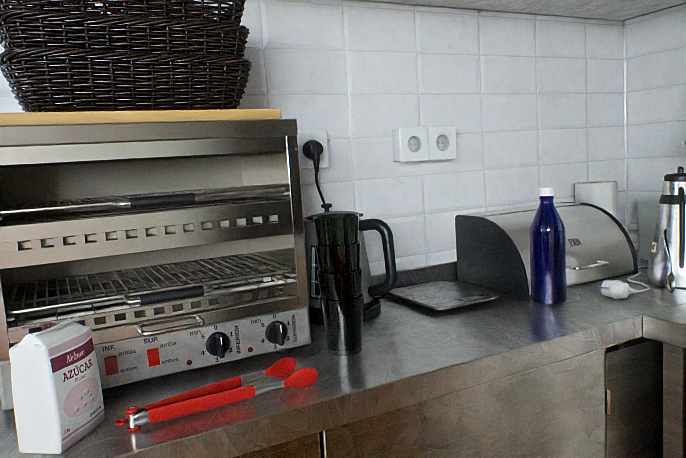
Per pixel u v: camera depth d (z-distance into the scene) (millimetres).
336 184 1375
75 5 831
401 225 1465
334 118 1359
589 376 1079
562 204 1593
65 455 695
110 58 850
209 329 925
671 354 1111
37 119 801
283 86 1296
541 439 1032
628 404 1169
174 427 752
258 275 967
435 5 1444
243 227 940
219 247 1191
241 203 1015
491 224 1377
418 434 907
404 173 1459
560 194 1713
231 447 751
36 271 1041
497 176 1598
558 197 1712
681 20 1625
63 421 698
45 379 687
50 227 812
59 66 825
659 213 1336
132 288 1031
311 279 1201
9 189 1013
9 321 839
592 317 1117
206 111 910
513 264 1325
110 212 1005
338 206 1380
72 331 743
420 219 1490
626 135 1820
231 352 945
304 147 1268
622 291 1216
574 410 1066
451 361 928
